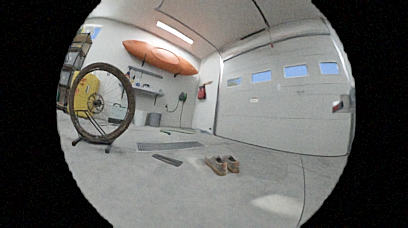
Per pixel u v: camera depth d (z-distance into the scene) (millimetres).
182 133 2001
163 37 2519
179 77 2990
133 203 222
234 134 1912
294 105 1186
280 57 1408
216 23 1946
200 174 570
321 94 869
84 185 113
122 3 998
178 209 268
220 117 2278
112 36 1543
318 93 909
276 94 1424
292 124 1170
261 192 391
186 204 304
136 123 1910
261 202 313
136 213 180
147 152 752
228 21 1835
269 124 1441
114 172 350
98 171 280
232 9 1494
